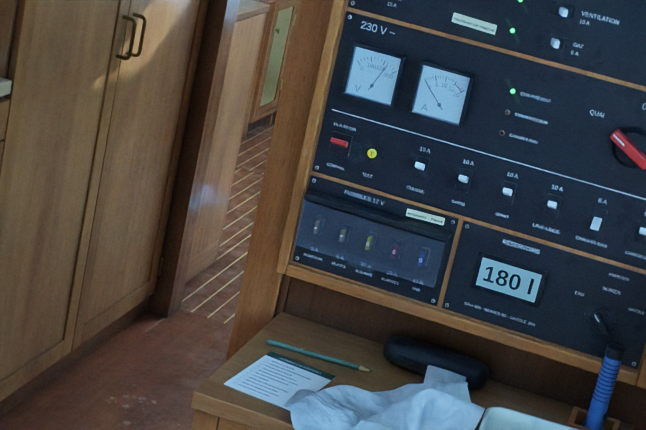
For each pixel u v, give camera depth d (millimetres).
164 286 4309
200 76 4113
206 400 1880
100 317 3942
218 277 4739
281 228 2163
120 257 3972
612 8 1877
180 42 3936
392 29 1972
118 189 3815
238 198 5568
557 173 1951
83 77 3402
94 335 3994
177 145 4131
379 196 2036
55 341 3704
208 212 4645
